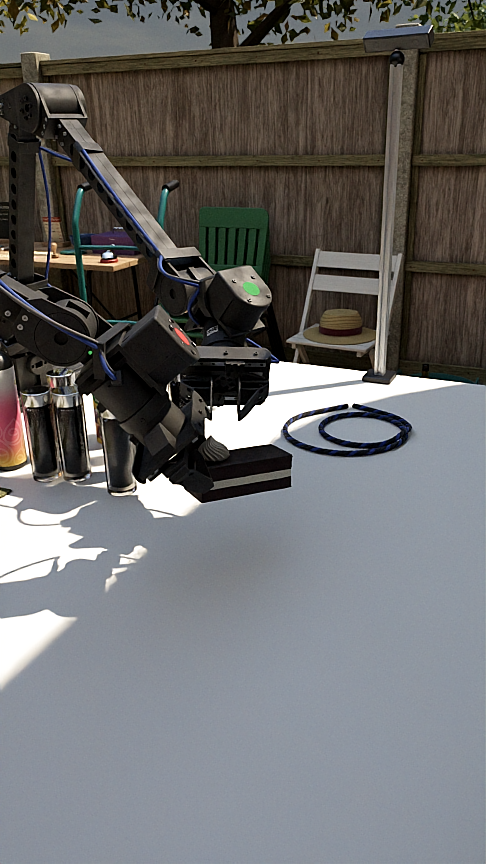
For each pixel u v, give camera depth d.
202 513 1.004
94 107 3.762
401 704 0.663
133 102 3.668
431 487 1.064
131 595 0.828
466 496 1.036
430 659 0.718
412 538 0.932
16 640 0.757
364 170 3.339
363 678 0.695
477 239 3.246
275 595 0.823
